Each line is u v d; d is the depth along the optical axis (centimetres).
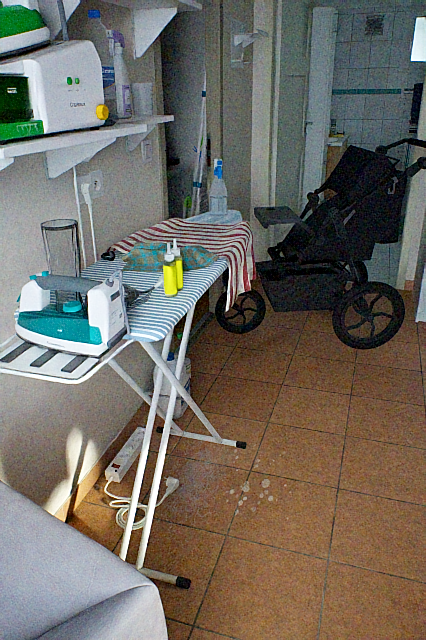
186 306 125.2
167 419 168.4
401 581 155.2
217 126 292.2
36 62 99.2
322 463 203.9
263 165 369.8
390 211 275.2
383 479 195.2
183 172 363.9
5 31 100.0
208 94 288.2
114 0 163.4
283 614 146.0
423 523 175.5
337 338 304.0
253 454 209.5
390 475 197.2
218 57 278.1
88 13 145.1
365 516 178.7
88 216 171.2
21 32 103.2
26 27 104.4
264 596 151.2
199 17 345.6
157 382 172.8
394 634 140.3
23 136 98.2
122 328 108.0
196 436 217.4
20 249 140.2
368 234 278.4
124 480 196.7
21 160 136.5
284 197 422.3
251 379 262.9
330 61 439.0
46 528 81.5
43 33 108.6
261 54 342.9
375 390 251.9
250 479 196.2
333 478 196.1
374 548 166.3
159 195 224.4
